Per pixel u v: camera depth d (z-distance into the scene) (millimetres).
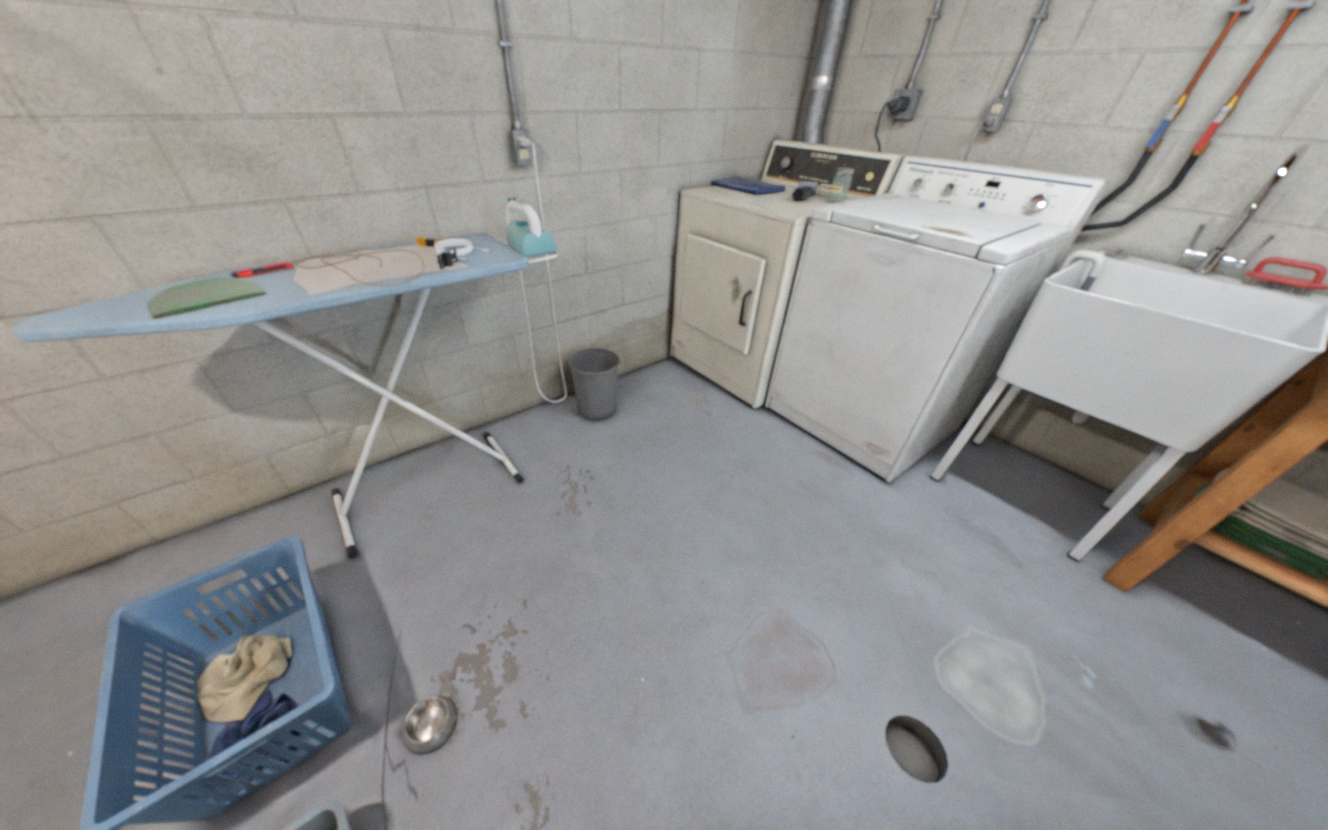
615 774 1059
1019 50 1601
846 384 1821
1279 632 1374
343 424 1727
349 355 1612
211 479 1552
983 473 1918
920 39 1812
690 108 1918
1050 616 1401
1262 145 1285
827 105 2189
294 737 982
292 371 1530
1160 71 1378
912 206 1687
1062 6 1485
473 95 1435
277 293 1096
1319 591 1196
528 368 2110
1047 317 1362
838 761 1088
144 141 1088
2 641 1274
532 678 1225
